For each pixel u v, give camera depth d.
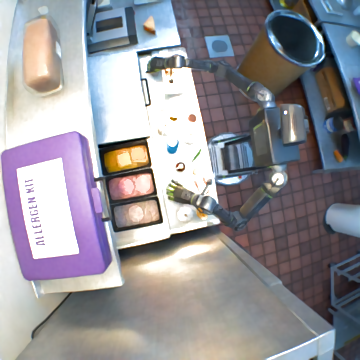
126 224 1.389
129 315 0.599
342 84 2.064
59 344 0.451
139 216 1.393
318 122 2.213
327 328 0.358
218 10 2.462
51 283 0.627
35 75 0.534
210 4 2.458
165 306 0.629
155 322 0.546
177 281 0.805
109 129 1.259
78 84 0.664
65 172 0.564
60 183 0.561
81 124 0.659
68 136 0.569
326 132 2.209
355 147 2.245
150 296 0.712
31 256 0.544
